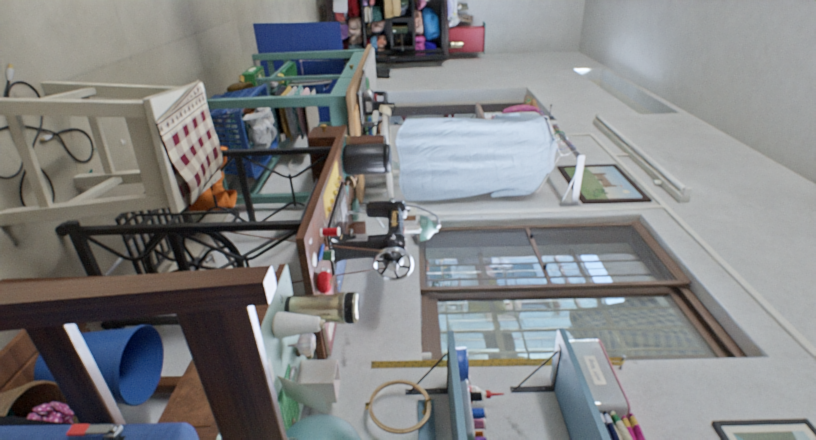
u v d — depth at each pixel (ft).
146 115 3.547
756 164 8.668
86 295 1.434
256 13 10.415
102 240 5.104
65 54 4.641
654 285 5.926
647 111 13.086
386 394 4.389
